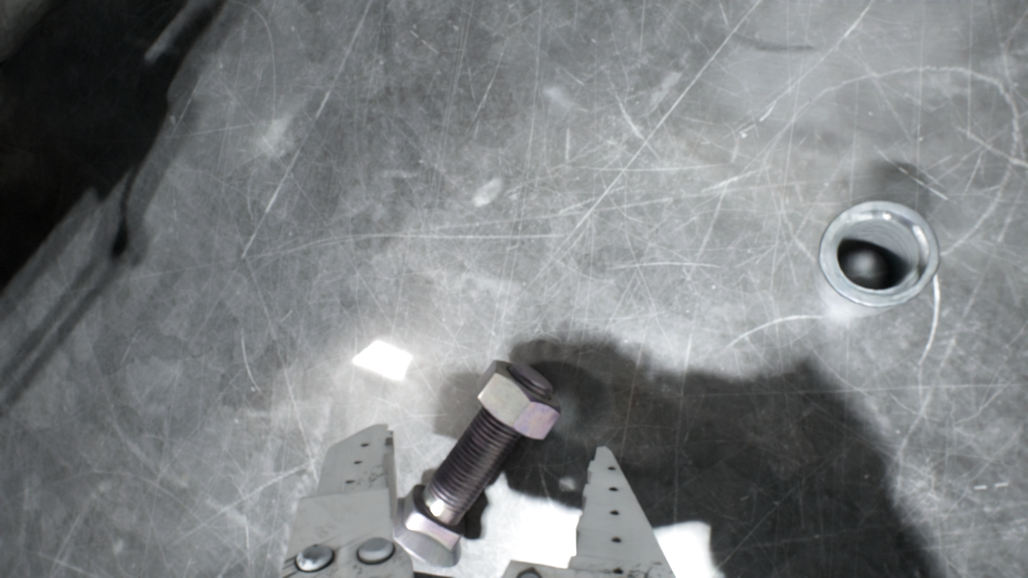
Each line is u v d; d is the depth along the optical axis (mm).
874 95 176
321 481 156
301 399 235
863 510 167
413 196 226
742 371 181
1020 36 165
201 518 246
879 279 171
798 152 182
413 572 111
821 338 175
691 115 193
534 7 216
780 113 184
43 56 308
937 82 171
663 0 200
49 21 309
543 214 208
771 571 174
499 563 201
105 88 290
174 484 252
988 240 163
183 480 251
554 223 206
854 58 179
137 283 270
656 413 189
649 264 194
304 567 110
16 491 285
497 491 204
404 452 217
